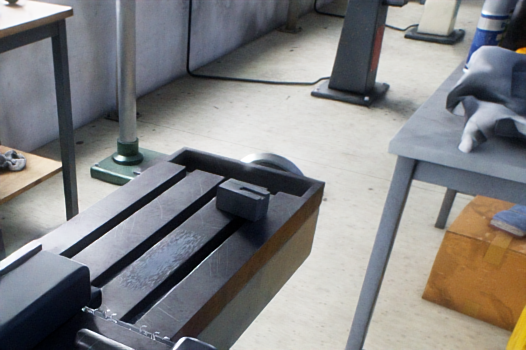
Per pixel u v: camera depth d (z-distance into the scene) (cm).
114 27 338.5
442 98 149.5
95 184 287.3
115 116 353.4
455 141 128.6
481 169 122.5
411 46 474.6
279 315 209.5
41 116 314.7
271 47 471.7
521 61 136.1
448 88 155.3
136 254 73.0
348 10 356.6
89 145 323.2
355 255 239.4
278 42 483.0
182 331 61.0
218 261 69.8
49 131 323.8
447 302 212.0
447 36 486.2
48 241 73.2
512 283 194.5
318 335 201.2
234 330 74.9
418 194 279.9
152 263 69.4
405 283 224.5
